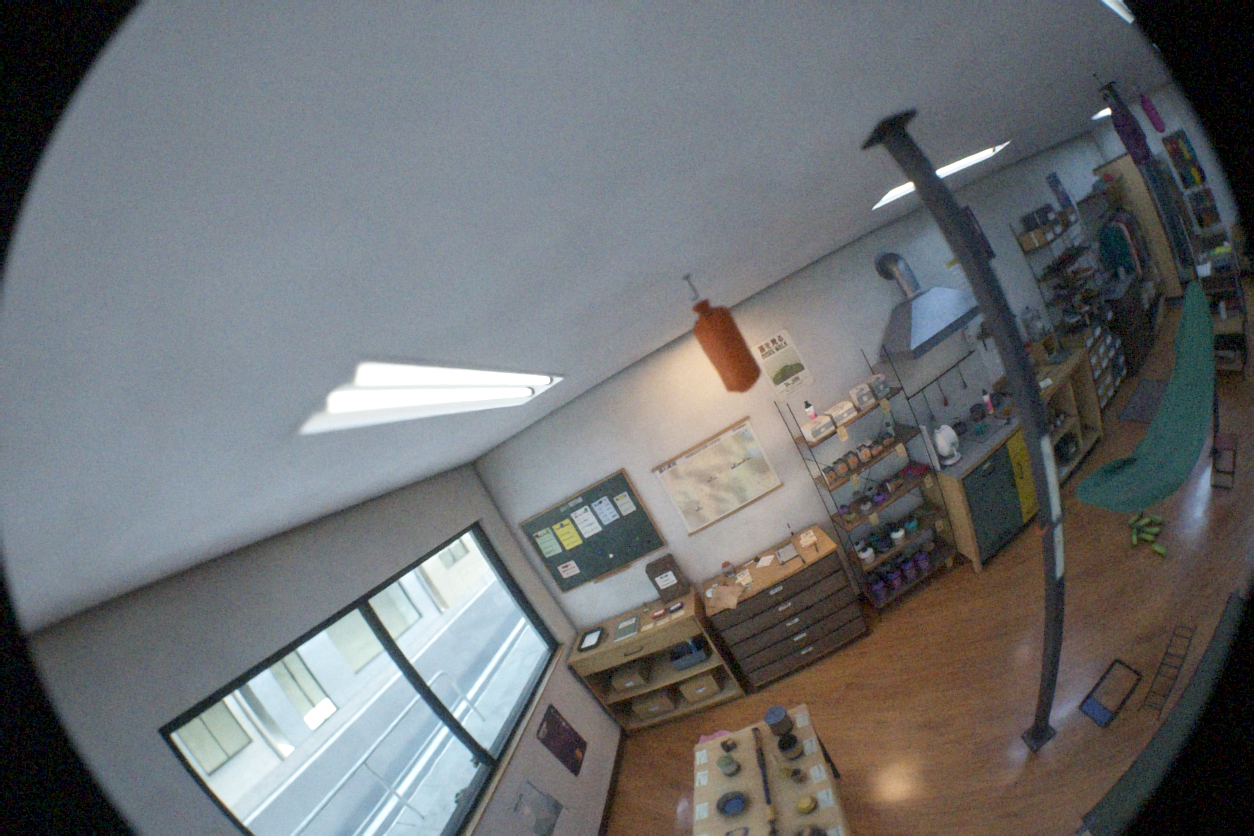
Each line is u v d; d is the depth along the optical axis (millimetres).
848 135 655
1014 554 1823
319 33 108
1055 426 1939
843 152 747
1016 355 650
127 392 185
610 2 204
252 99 114
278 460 655
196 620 642
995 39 279
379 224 331
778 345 2611
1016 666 1144
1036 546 1694
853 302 2513
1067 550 1413
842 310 2530
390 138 240
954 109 633
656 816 1628
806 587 2287
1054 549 656
